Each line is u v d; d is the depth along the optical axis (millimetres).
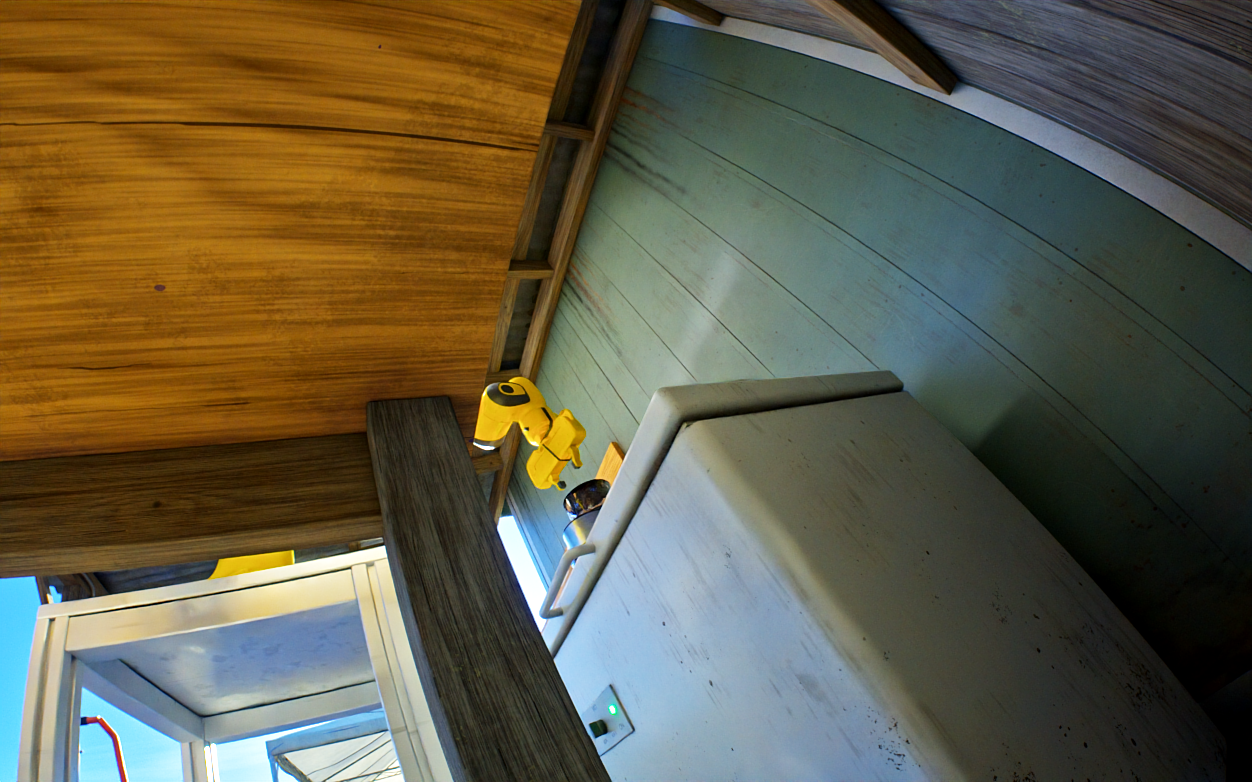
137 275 224
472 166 295
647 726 614
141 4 145
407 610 273
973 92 714
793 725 403
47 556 204
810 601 394
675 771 564
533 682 249
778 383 646
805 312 1100
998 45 472
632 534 615
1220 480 448
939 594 426
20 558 193
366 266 304
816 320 1076
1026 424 710
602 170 1781
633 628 627
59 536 214
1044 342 677
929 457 635
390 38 221
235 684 503
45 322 202
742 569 457
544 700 243
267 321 290
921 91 798
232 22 175
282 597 408
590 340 1925
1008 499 621
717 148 1285
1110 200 558
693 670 526
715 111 1275
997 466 756
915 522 507
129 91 167
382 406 372
